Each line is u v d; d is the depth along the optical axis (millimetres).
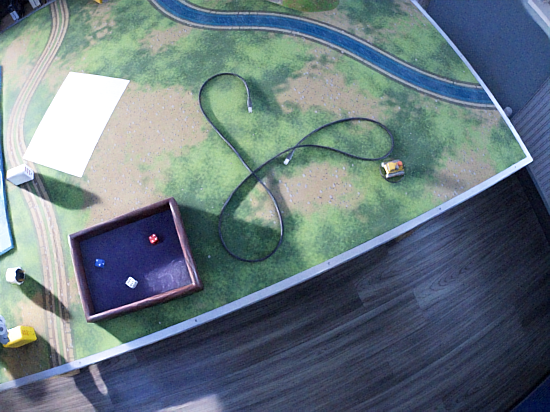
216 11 956
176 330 698
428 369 1490
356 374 1494
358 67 890
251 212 773
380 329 1554
